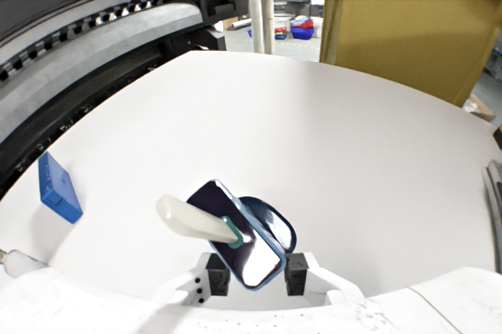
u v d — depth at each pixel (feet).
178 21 3.042
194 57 2.247
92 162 1.053
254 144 1.043
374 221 0.703
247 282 0.215
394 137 1.027
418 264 0.554
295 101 1.315
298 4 11.615
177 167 0.968
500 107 6.211
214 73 1.770
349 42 2.160
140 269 0.623
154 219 0.772
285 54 9.190
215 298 0.562
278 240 0.485
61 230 0.717
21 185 0.959
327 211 0.756
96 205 0.825
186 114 1.299
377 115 1.180
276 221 0.504
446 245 0.572
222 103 1.355
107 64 2.318
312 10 11.708
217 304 0.548
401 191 0.780
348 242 0.661
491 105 6.239
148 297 0.553
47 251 0.627
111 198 0.853
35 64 1.409
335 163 0.921
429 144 0.973
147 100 1.535
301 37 11.368
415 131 1.059
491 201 0.629
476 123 1.125
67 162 1.083
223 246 0.236
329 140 1.032
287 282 0.281
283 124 1.145
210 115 1.262
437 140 0.994
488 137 0.997
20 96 1.309
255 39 5.942
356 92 1.394
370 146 0.986
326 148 0.992
